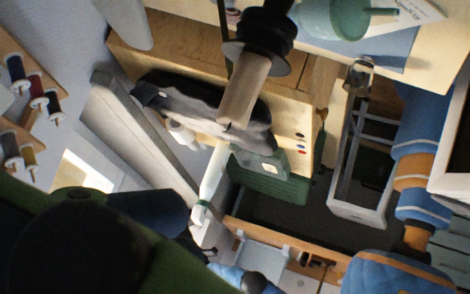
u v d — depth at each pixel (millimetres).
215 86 1281
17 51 910
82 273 80
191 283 78
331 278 3474
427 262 2373
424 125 2376
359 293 2256
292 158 1618
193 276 80
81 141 1720
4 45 883
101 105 1444
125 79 1467
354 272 2352
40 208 91
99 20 1239
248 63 609
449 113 1355
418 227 2377
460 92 1350
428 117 2375
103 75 1280
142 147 1769
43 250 83
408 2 856
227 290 80
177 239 177
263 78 616
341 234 3567
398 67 1081
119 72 1421
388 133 3677
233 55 636
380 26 955
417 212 2351
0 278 88
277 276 3187
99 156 1875
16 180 99
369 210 2867
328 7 835
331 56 1148
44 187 1236
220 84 1258
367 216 2902
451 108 1355
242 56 617
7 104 450
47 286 81
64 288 80
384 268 2230
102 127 1700
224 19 826
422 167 2358
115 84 1292
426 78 1083
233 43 606
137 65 1332
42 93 975
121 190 2150
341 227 3577
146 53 1249
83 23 1178
